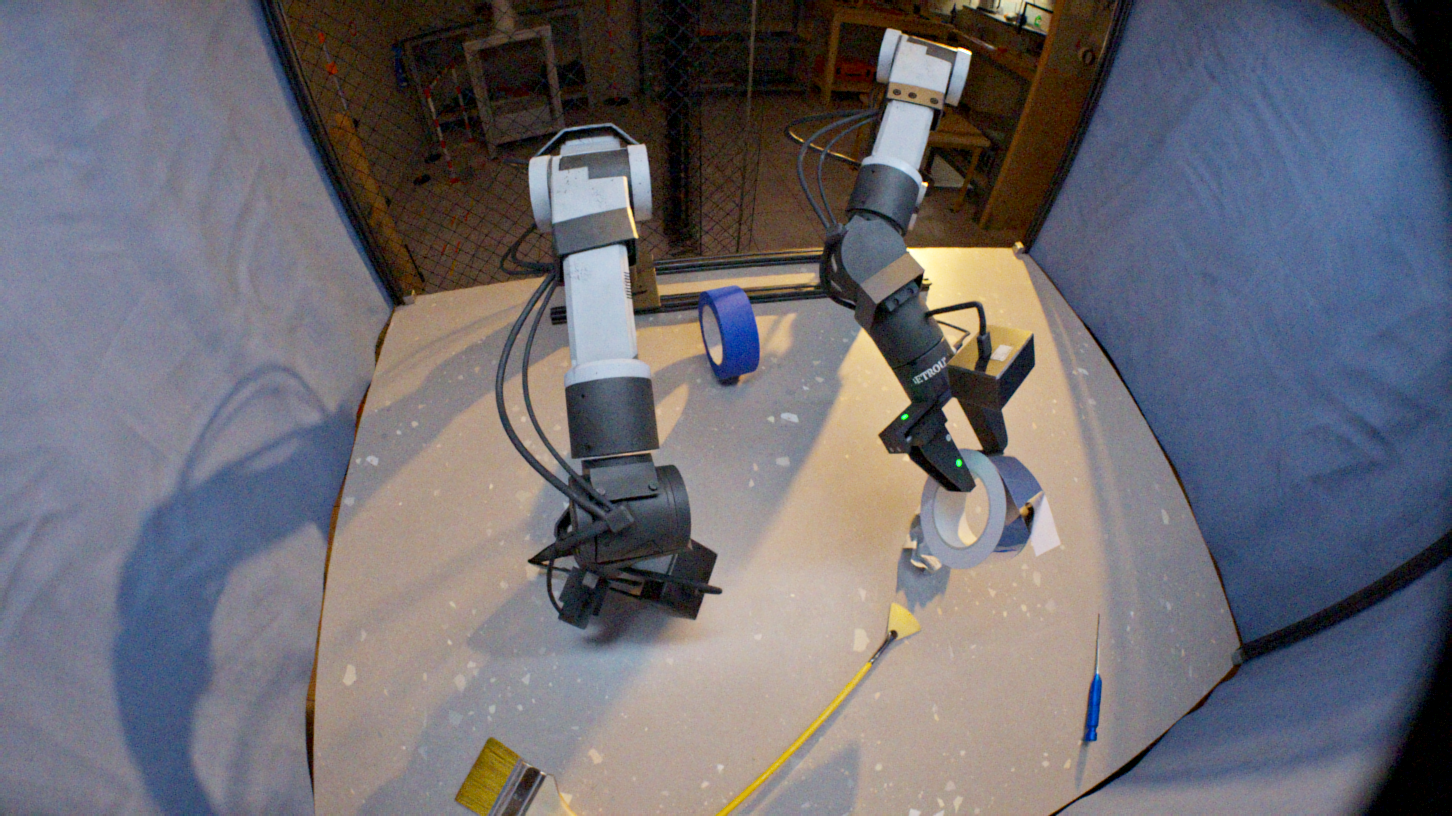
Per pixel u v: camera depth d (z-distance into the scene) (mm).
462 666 426
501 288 782
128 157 216
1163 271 503
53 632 119
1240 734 159
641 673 426
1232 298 372
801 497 539
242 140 370
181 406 303
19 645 85
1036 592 435
